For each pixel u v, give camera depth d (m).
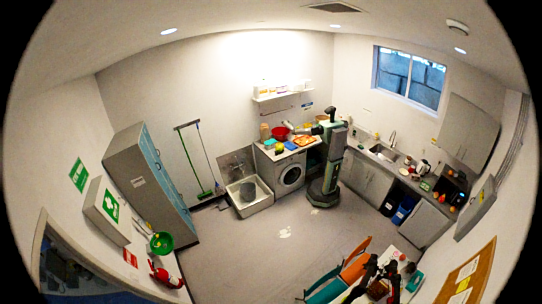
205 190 2.787
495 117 0.662
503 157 0.444
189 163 2.400
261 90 2.235
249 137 2.737
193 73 1.820
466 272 0.347
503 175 0.390
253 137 2.776
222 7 0.639
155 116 1.819
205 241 2.359
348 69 2.612
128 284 0.689
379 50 2.044
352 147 2.522
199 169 2.539
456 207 1.233
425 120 1.762
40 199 0.234
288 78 2.541
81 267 0.738
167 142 2.069
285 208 2.816
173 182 2.392
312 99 3.007
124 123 1.611
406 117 2.040
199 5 0.516
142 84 1.535
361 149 2.440
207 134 2.340
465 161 1.126
